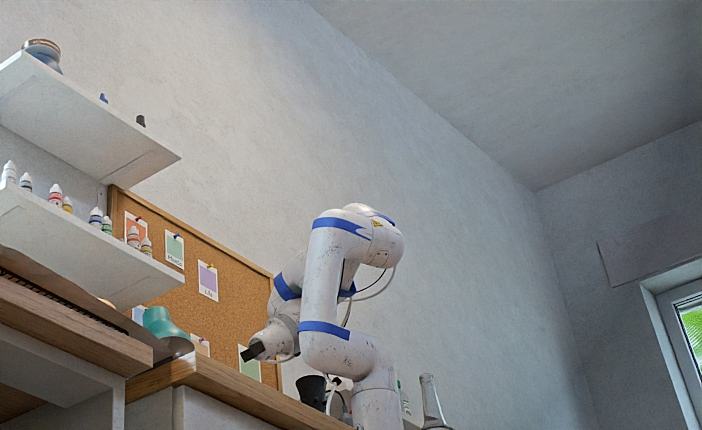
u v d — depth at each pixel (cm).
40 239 190.2
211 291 238.7
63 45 242.5
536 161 433.3
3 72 201.2
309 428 132.3
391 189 342.3
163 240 234.3
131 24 269.2
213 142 272.4
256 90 303.8
